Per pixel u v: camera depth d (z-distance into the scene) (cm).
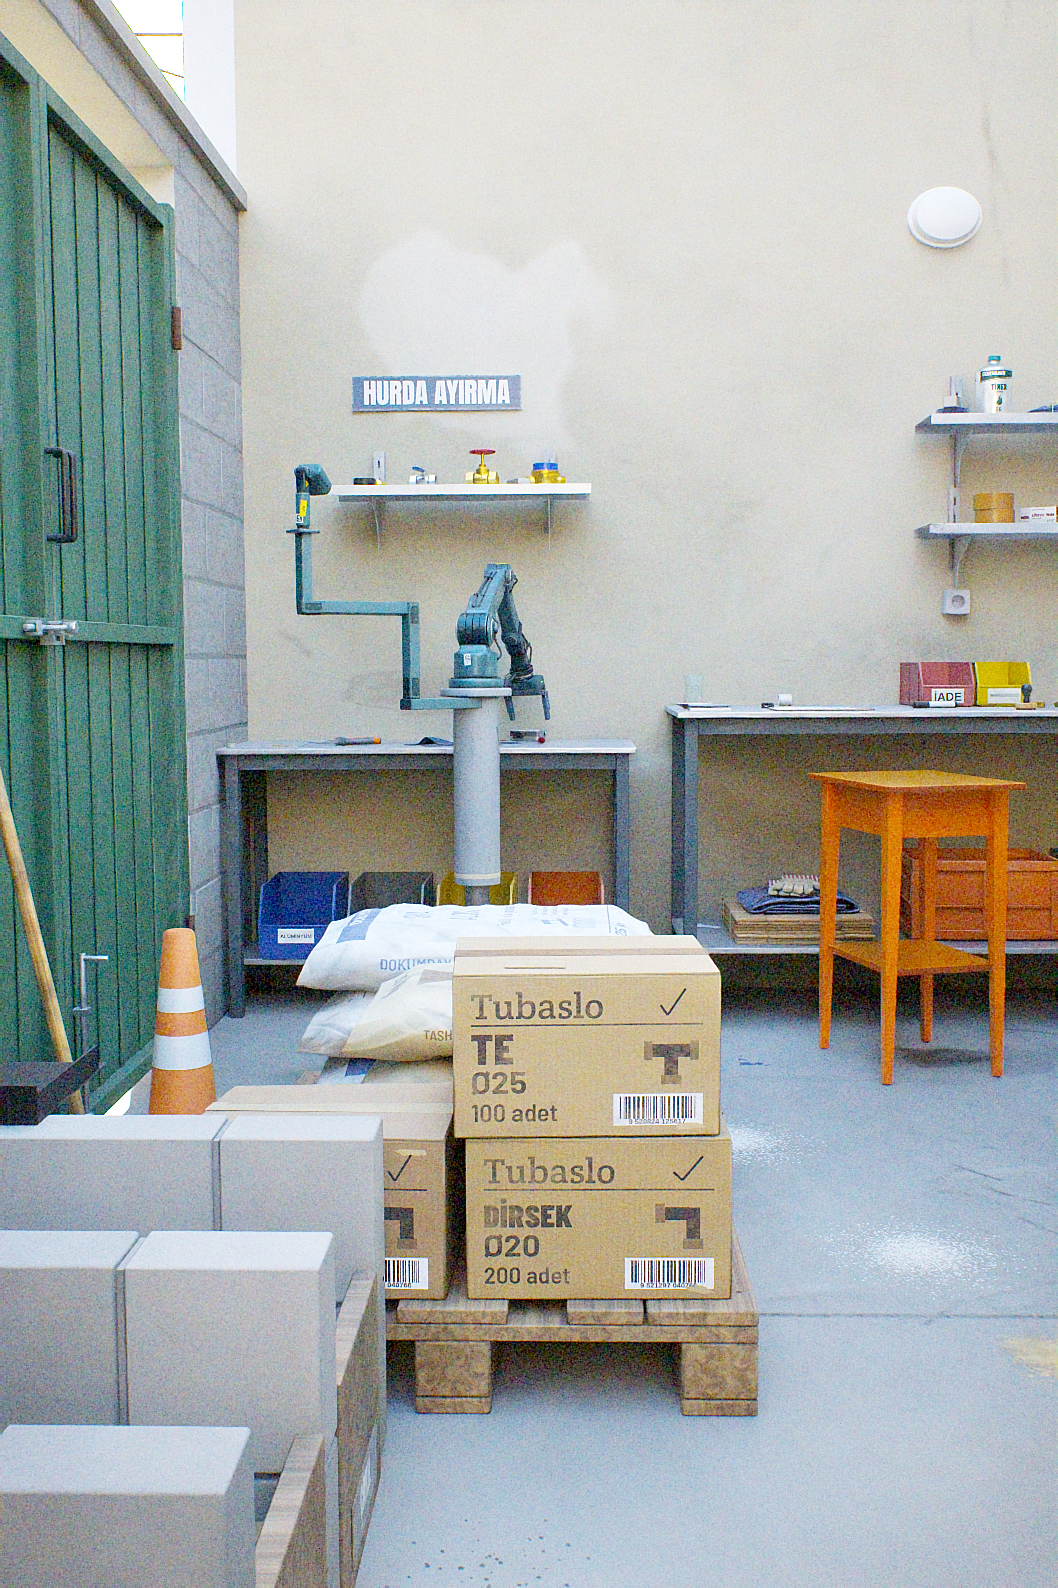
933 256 459.0
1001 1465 194.7
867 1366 222.1
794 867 474.9
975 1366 222.0
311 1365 149.9
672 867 470.2
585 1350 227.7
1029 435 462.4
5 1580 110.1
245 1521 115.6
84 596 329.2
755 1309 206.6
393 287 464.4
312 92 460.5
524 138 459.7
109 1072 346.1
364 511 470.0
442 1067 247.1
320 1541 147.5
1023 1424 205.1
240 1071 383.3
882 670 469.3
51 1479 110.8
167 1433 117.3
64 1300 150.3
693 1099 207.9
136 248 369.1
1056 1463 195.2
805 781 472.7
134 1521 109.4
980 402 447.0
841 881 474.8
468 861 395.3
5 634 274.0
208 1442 115.9
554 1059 207.0
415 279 464.0
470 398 465.3
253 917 481.2
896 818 362.7
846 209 458.6
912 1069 382.0
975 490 464.1
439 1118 217.2
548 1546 177.5
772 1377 218.9
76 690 323.8
